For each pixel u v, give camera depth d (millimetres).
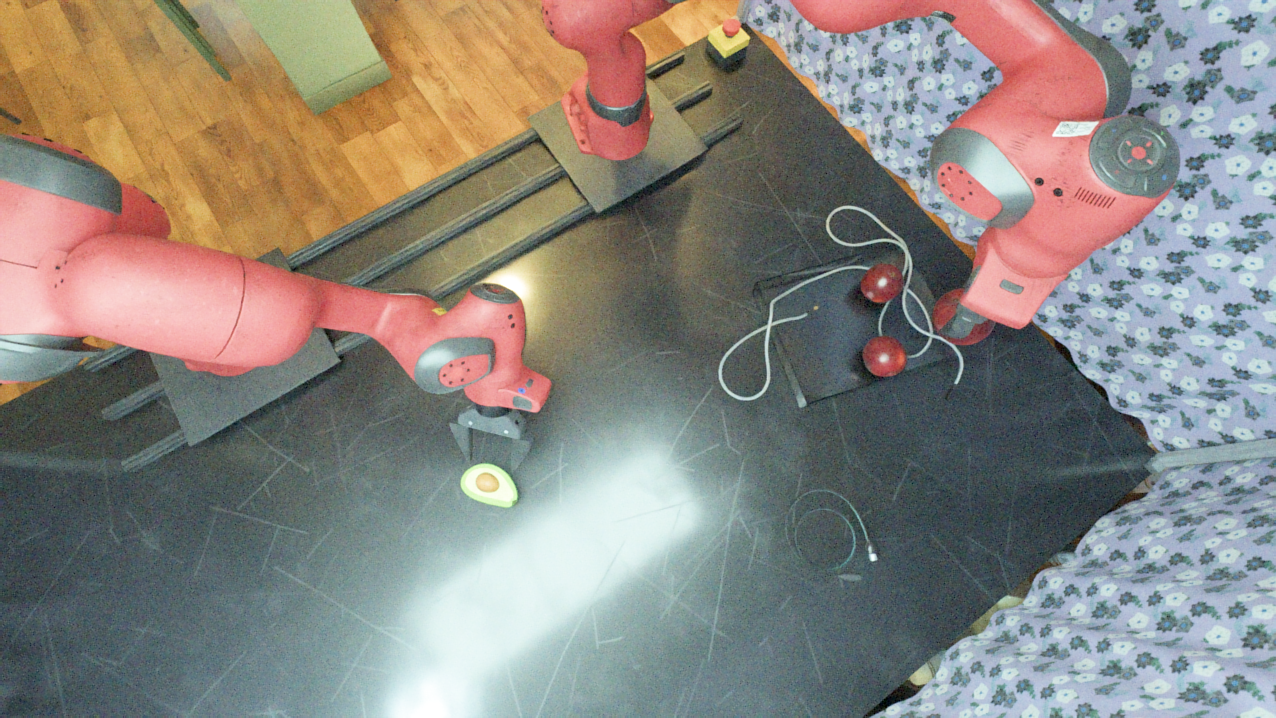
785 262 1148
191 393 1027
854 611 945
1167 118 755
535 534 980
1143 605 755
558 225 1149
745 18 1334
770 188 1203
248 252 2161
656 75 1296
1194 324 864
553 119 1223
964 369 1080
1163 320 907
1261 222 733
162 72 2424
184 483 1003
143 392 1035
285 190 2248
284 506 992
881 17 533
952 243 1165
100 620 934
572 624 936
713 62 1309
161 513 987
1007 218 517
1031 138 477
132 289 456
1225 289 814
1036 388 1069
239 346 525
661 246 1158
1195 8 682
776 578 960
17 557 963
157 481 1004
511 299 757
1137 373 996
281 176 2268
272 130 2337
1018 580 963
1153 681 643
